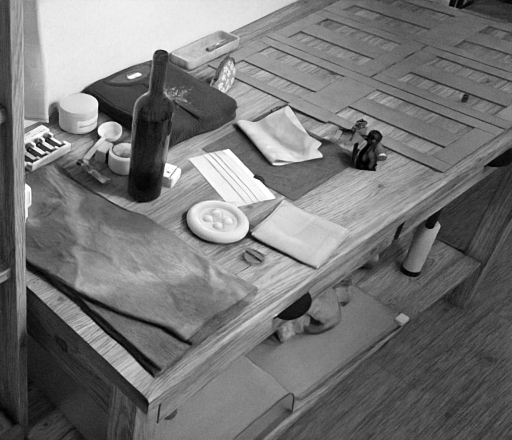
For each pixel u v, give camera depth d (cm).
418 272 224.4
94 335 122.7
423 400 215.7
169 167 153.0
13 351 134.8
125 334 121.7
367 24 207.1
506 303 243.9
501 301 244.5
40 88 113.0
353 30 205.8
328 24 209.1
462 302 240.5
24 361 136.3
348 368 199.5
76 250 135.8
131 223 141.4
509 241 265.9
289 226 141.8
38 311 131.9
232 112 168.4
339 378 197.1
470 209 279.0
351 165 158.3
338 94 179.6
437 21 207.1
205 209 145.3
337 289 211.1
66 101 169.6
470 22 205.9
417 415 212.0
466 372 223.3
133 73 180.8
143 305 125.1
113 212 145.3
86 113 165.8
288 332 197.0
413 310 215.2
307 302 140.2
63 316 126.0
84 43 171.8
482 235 226.6
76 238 138.4
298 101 177.6
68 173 154.6
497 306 242.9
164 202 149.5
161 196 151.0
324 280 147.4
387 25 206.4
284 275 133.2
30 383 195.7
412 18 209.0
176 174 152.3
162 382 115.4
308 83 183.9
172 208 148.0
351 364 200.5
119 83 176.9
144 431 125.8
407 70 187.4
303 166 158.1
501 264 257.2
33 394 193.0
